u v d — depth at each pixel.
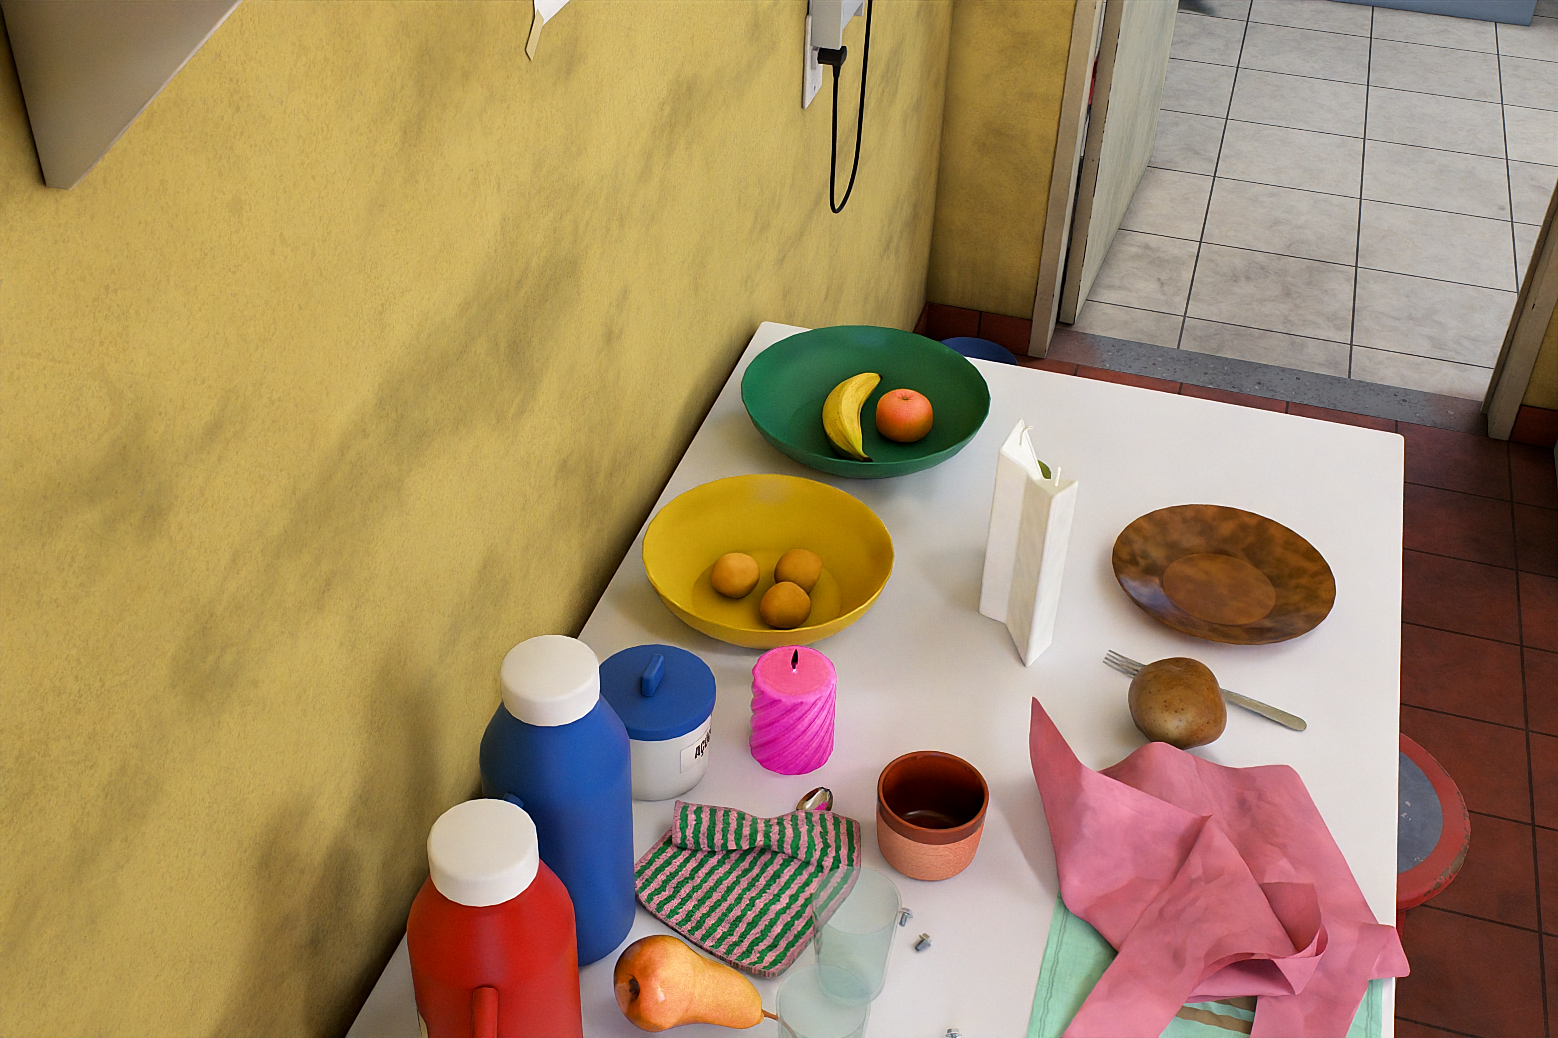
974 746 1.551
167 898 1.025
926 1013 1.325
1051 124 3.138
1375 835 1.479
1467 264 3.766
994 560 1.646
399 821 1.345
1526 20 4.833
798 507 1.757
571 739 1.223
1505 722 2.646
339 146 1.046
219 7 0.706
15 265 0.782
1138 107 3.659
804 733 1.489
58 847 0.906
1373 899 1.424
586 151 1.450
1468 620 2.832
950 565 1.750
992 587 1.666
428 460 1.263
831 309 2.553
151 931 1.014
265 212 0.979
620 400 1.671
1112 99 3.256
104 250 0.843
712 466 1.873
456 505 1.330
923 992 1.340
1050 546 1.551
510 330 1.366
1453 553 2.970
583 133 1.435
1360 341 3.505
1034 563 1.577
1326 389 3.362
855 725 1.568
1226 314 3.574
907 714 1.580
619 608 1.685
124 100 0.747
